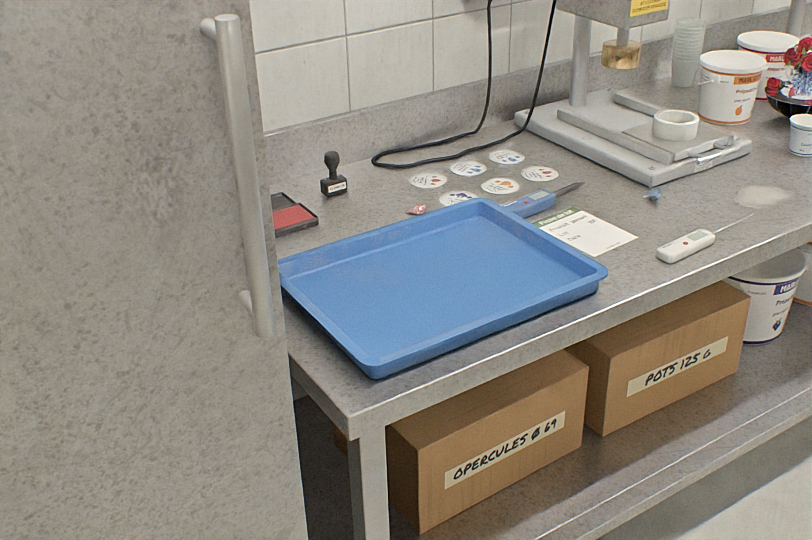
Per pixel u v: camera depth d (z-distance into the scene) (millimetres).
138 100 838
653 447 1795
